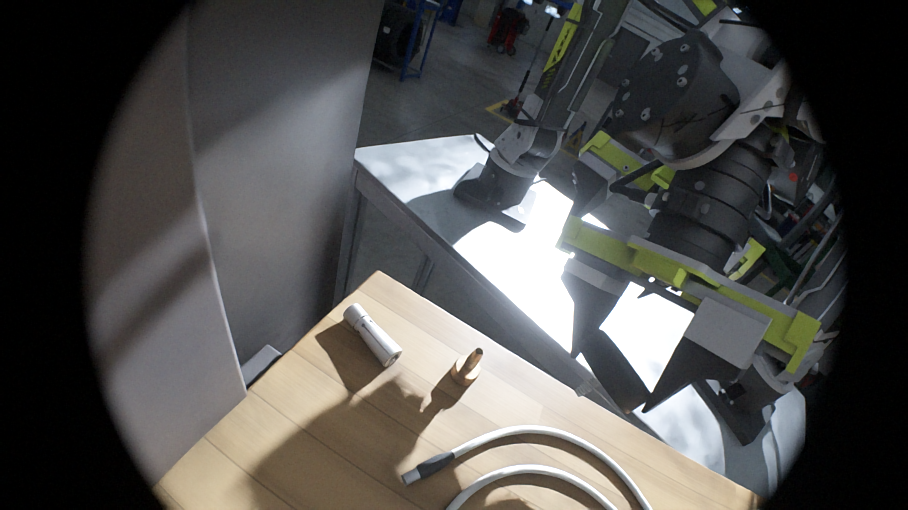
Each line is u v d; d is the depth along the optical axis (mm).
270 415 205
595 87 10581
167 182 83
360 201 637
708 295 188
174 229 93
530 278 500
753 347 163
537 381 300
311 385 229
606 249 254
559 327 447
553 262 552
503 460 239
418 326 297
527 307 453
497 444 246
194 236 101
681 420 405
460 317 1721
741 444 409
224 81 131
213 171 152
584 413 293
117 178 68
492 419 259
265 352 261
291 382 225
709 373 180
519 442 253
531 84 6765
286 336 323
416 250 1961
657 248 206
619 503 242
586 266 252
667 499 256
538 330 440
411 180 575
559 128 508
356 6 172
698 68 148
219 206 168
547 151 536
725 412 431
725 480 288
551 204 703
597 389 412
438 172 628
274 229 222
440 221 521
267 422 202
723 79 155
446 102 4013
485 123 3955
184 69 70
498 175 568
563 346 425
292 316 313
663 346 499
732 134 161
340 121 222
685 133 167
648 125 170
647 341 494
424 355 278
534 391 291
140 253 85
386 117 3112
